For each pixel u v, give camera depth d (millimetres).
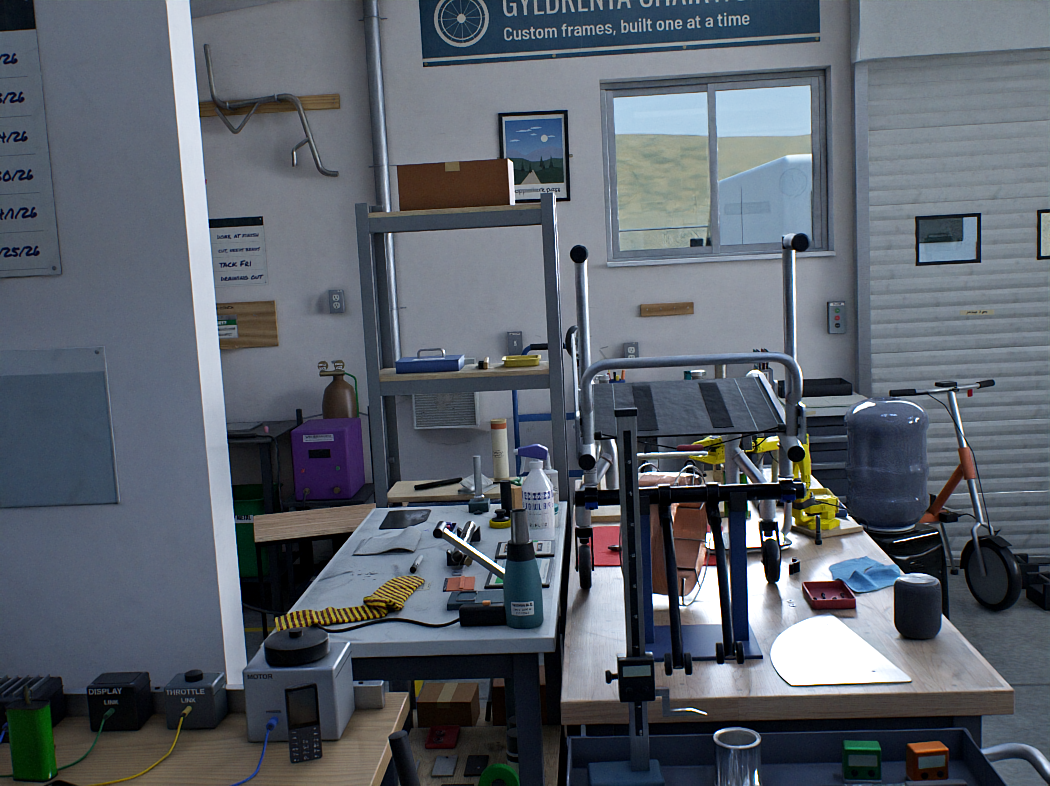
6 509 2143
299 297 5698
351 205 5620
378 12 5441
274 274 5691
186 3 2100
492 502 3517
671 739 1904
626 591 1799
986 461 5524
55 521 2140
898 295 5468
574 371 2070
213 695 1997
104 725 2015
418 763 3222
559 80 5477
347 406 5528
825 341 5560
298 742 1848
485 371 3486
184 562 2135
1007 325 5449
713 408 2235
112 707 2009
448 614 2439
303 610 2472
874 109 5383
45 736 1827
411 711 3504
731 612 1986
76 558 2147
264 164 5621
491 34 5464
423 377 3487
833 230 5497
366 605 2508
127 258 2065
